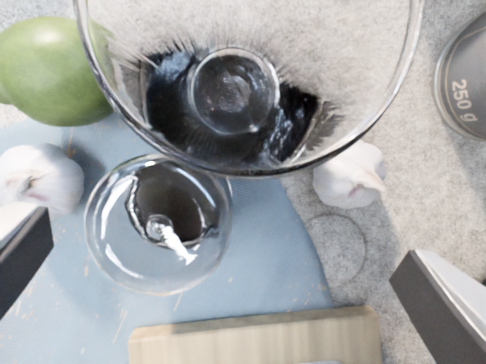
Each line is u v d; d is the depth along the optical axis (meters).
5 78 0.164
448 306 0.071
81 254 0.235
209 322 0.241
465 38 0.220
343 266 0.251
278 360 0.235
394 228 0.250
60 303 0.237
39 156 0.193
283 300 0.249
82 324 0.240
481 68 0.200
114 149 0.228
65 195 0.197
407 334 0.260
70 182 0.199
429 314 0.075
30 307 0.236
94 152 0.227
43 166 0.191
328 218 0.246
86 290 0.238
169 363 0.230
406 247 0.253
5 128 0.221
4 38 0.164
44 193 0.189
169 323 0.245
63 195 0.196
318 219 0.245
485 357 0.064
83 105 0.175
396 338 0.260
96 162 0.228
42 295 0.236
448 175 0.249
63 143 0.225
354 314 0.240
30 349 0.239
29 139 0.223
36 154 0.193
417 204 0.249
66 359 0.242
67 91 0.167
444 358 0.071
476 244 0.256
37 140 0.223
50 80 0.163
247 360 0.233
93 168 0.228
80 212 0.231
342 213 0.246
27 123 0.222
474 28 0.218
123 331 0.243
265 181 0.238
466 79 0.210
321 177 0.211
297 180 0.241
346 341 0.237
